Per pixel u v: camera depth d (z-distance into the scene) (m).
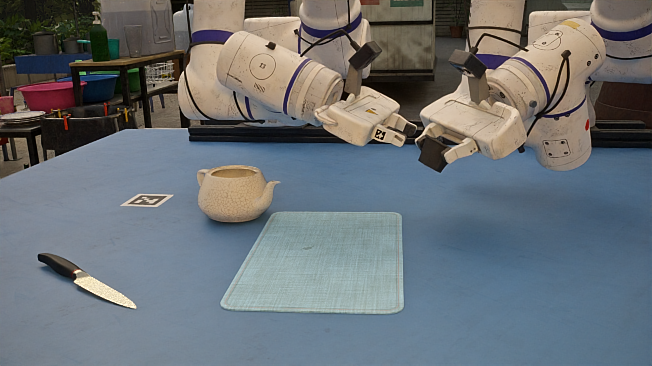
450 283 0.814
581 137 1.051
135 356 0.663
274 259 0.903
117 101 3.375
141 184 1.322
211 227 1.050
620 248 0.906
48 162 1.546
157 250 0.956
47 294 0.815
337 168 1.401
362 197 1.187
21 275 0.877
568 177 1.275
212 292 0.809
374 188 1.241
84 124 2.564
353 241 0.962
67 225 1.080
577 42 0.964
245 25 1.640
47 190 1.299
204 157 1.543
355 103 0.985
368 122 0.907
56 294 0.814
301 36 1.602
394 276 0.835
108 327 0.726
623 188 1.190
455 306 0.752
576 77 0.973
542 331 0.687
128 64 2.913
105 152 1.635
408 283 0.818
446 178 1.295
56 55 7.376
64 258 0.894
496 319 0.717
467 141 0.920
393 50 7.133
